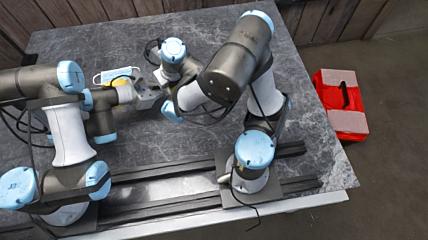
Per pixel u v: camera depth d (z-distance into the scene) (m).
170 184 0.728
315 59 1.910
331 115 1.410
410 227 1.277
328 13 1.703
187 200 0.664
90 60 1.009
